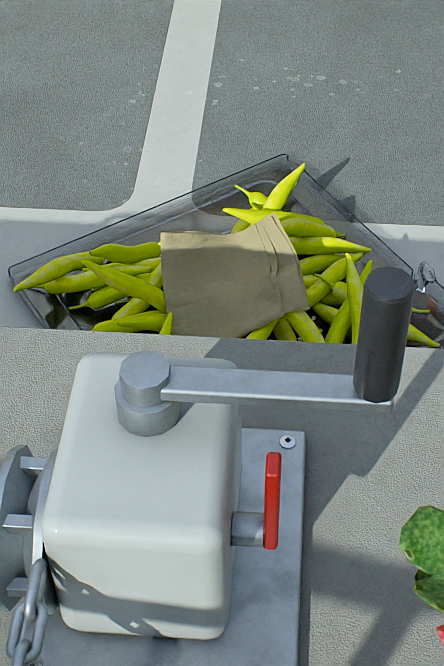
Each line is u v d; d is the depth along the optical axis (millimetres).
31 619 677
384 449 901
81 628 763
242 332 1386
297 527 836
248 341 985
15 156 1754
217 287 1443
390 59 1929
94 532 679
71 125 1808
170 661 763
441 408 929
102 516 683
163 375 702
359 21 2016
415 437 909
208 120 1813
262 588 801
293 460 879
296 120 1810
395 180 1699
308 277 1490
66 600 738
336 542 840
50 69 1922
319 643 783
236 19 2026
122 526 679
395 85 1874
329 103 1841
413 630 789
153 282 1457
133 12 2048
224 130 1793
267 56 1941
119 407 717
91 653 767
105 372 764
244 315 1404
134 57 1944
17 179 1714
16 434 916
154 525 679
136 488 697
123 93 1869
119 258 1479
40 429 920
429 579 621
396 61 1924
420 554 628
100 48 1966
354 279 1406
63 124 1811
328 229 1555
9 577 727
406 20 2016
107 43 1977
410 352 974
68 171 1726
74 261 1520
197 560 684
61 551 689
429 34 1983
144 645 771
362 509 861
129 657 765
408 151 1749
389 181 1698
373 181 1698
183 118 1819
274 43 1969
